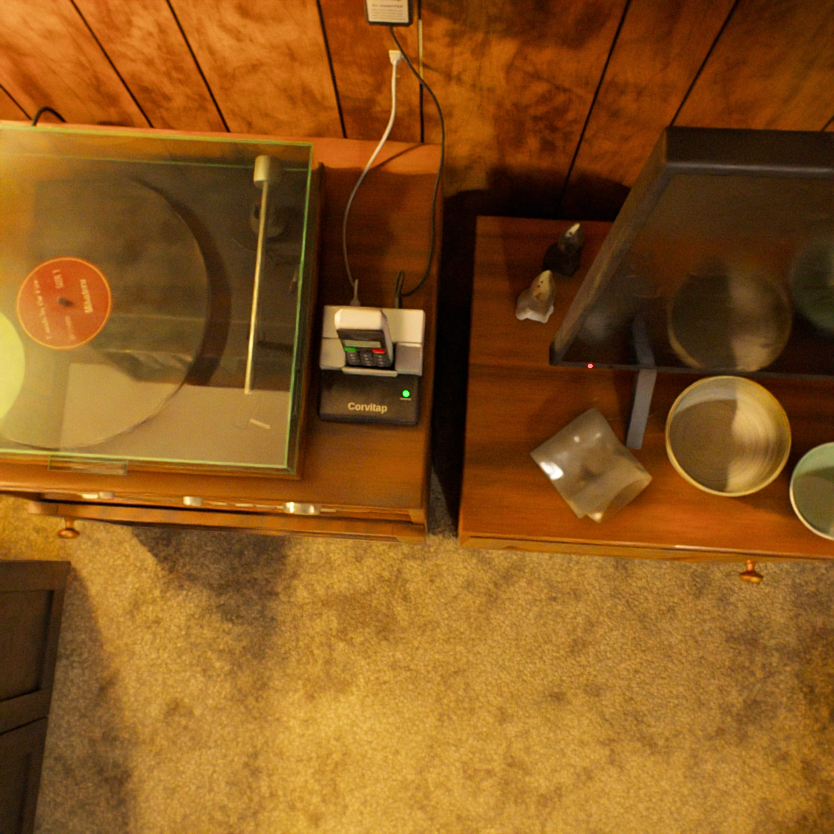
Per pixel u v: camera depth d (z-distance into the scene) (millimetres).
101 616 1735
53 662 1661
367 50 930
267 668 1715
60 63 996
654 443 1168
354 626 1724
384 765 1683
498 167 1176
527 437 1172
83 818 1680
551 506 1157
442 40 905
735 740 1680
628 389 1179
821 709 1687
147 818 1677
